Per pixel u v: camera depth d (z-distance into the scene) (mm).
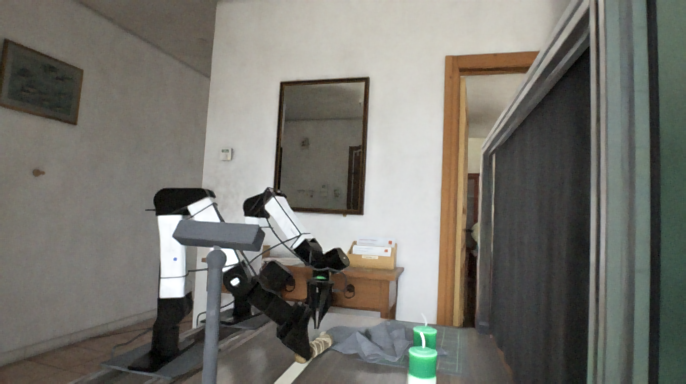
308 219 2480
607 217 368
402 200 2325
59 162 2776
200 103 4342
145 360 853
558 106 689
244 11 2739
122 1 2851
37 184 2626
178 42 3546
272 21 2669
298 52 2594
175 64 3926
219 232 493
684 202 637
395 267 2223
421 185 2300
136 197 3492
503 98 4697
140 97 3498
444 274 2207
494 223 1409
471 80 4157
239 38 2732
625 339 364
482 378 962
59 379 2294
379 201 2363
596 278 388
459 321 2519
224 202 2660
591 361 387
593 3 411
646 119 366
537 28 2187
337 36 2525
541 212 782
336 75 2505
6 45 2365
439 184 2272
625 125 378
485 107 5109
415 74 2363
